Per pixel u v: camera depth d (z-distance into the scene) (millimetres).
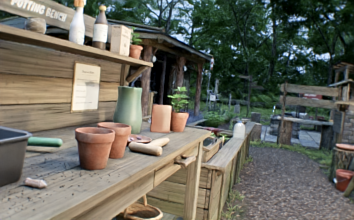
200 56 10079
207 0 41301
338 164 3622
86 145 703
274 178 3711
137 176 748
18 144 560
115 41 1445
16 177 570
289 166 4439
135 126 1287
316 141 7362
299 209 2702
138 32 6524
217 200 2249
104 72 1548
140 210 1587
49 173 655
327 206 2805
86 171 702
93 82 1453
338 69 8299
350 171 3453
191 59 10229
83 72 1368
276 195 3066
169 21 24789
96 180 646
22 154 577
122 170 742
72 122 1333
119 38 1439
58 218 463
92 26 1409
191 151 1421
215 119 3830
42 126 1151
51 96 1185
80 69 1344
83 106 1395
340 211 2679
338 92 5780
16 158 562
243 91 22063
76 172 686
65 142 995
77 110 1354
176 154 1050
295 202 2887
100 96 1533
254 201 2854
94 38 1285
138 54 1622
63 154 835
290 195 3093
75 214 508
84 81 1382
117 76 1681
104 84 1558
